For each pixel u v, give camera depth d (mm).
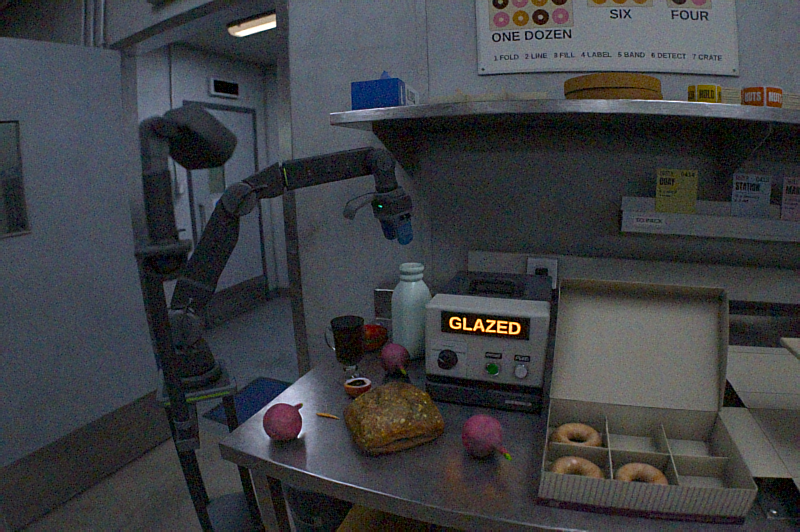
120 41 1640
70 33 1786
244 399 2539
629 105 750
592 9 983
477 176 1222
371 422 687
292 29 1323
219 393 894
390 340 1193
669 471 549
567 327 757
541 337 747
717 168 964
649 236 1077
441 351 822
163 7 1509
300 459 679
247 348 3339
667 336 686
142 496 1626
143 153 399
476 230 1261
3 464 1264
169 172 417
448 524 566
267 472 683
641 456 579
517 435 727
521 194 1187
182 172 3356
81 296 1624
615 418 687
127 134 1810
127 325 1853
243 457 698
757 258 968
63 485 1504
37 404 1427
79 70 1484
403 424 691
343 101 1319
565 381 726
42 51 1315
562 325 761
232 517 1038
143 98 2880
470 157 1216
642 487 485
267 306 4427
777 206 824
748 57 860
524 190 1181
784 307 959
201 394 876
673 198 921
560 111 805
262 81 4209
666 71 953
